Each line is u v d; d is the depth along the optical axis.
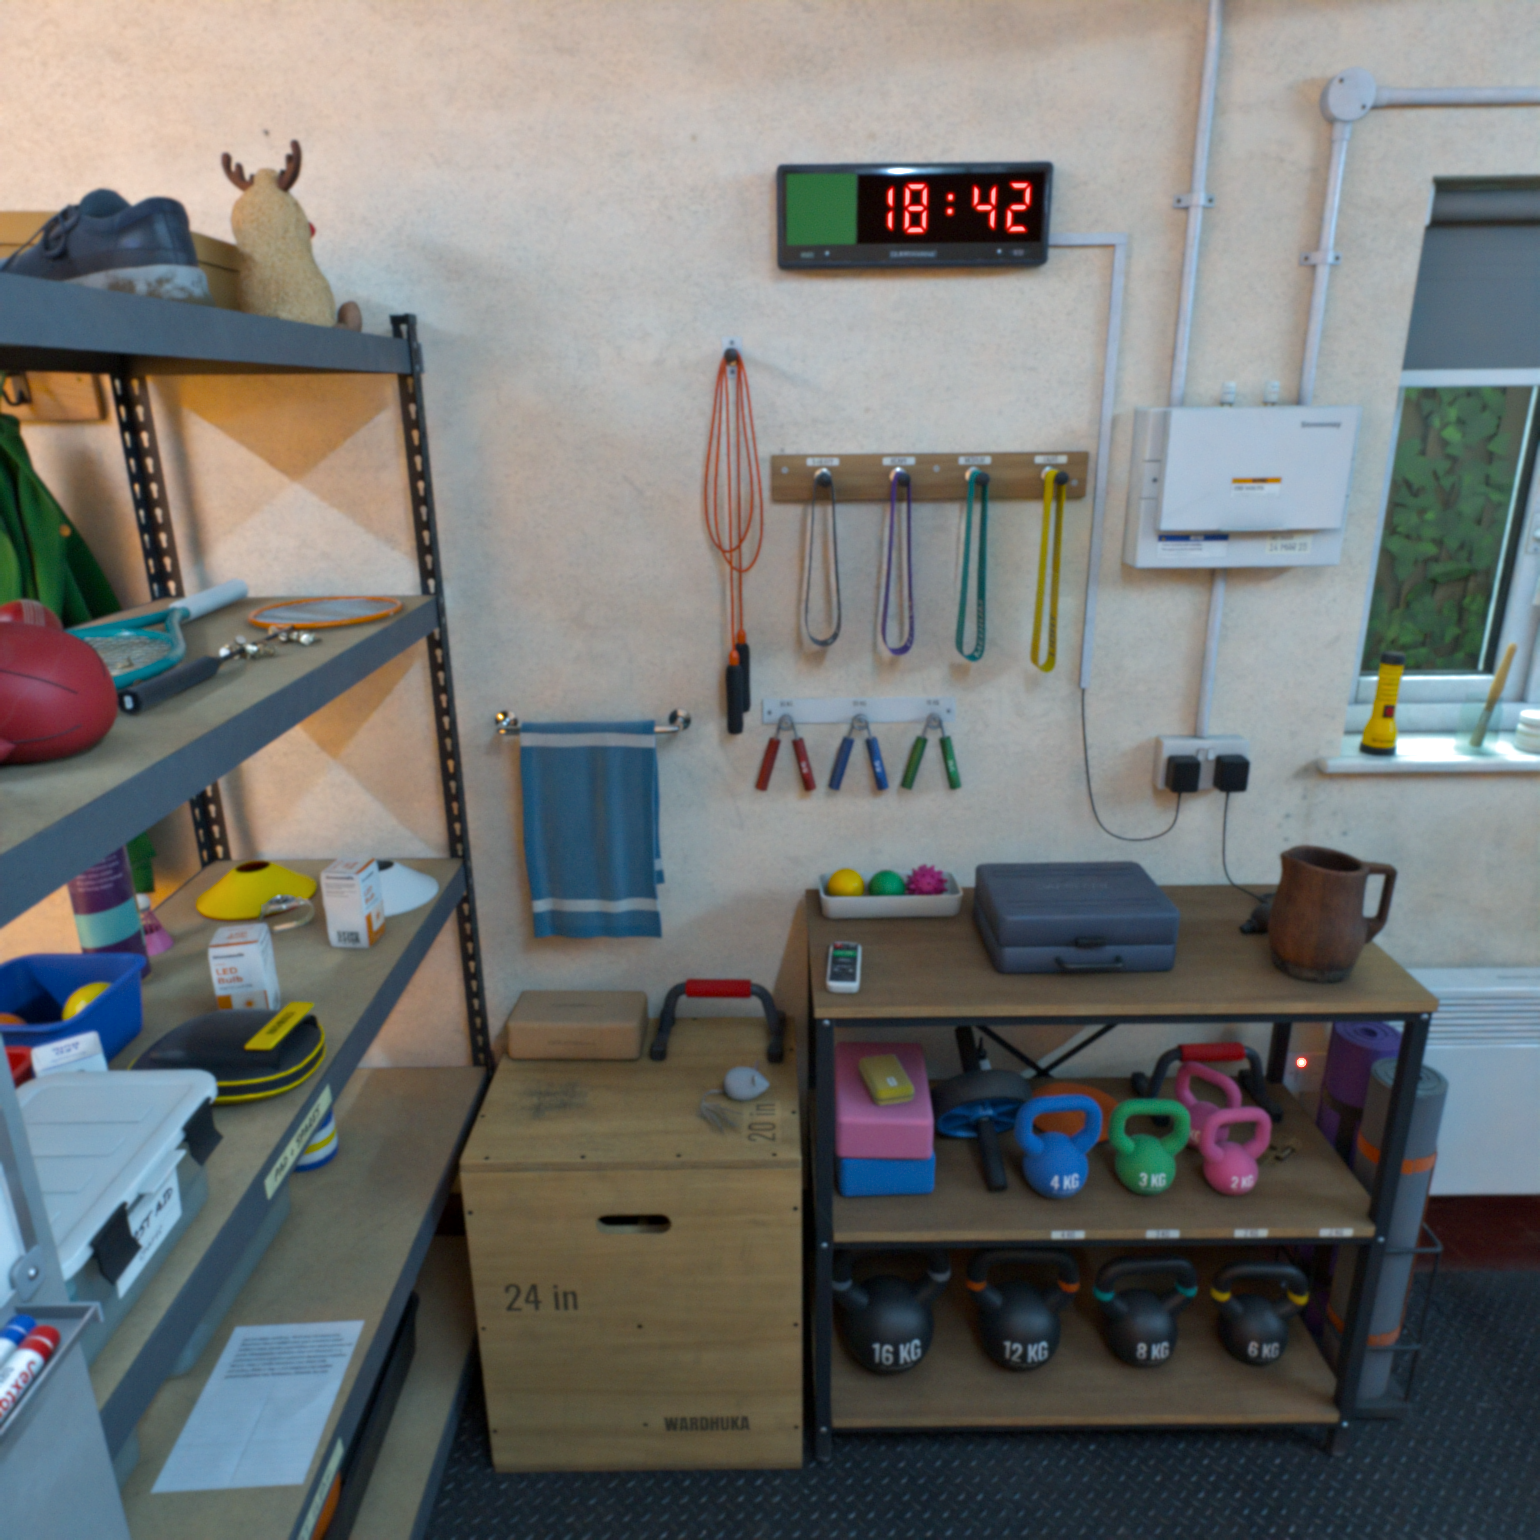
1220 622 1.853
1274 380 1.752
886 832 1.989
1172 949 1.665
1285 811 1.980
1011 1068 2.144
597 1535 1.753
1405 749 1.978
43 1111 1.041
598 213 1.671
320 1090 1.303
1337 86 1.598
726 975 2.077
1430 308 1.790
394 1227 1.676
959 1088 1.812
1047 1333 1.877
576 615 1.862
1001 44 1.606
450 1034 2.113
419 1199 1.734
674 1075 1.871
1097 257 1.695
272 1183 1.176
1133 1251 2.183
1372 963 1.698
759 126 1.636
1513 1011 2.003
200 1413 1.372
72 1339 0.629
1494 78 1.624
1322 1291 2.004
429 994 2.086
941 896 1.842
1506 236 1.761
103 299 0.895
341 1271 1.592
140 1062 1.270
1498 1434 1.911
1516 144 1.651
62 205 1.664
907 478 1.700
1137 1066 2.144
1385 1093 1.774
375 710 1.912
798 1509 1.791
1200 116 1.620
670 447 1.778
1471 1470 1.848
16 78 1.612
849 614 1.864
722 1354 1.780
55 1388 0.708
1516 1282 2.235
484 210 1.669
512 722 1.913
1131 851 2.003
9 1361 0.604
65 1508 0.717
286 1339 1.478
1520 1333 2.114
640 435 1.772
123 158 1.645
